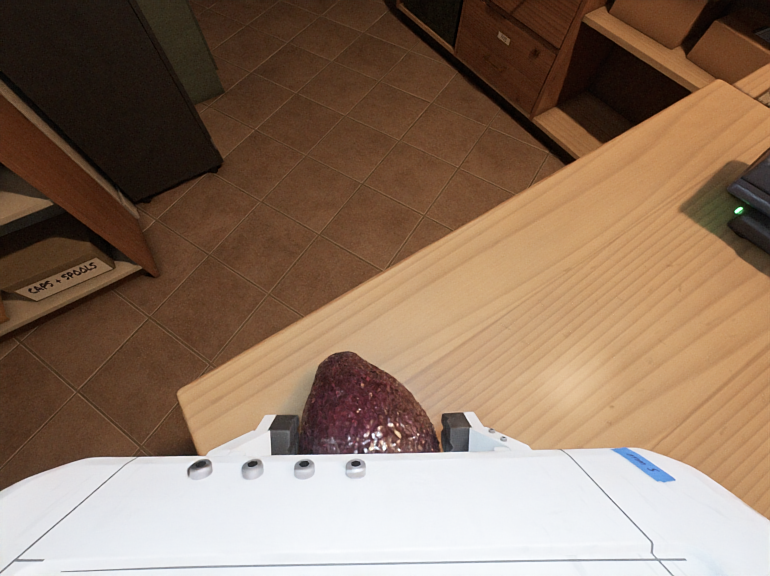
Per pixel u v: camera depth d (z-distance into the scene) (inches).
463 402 8.13
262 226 53.77
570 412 8.03
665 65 40.72
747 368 8.46
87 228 43.89
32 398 42.97
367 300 9.23
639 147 11.56
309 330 8.88
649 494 3.53
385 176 57.95
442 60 71.08
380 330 8.88
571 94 59.90
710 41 38.76
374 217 54.45
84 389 43.42
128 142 46.46
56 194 34.04
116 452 40.39
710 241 10.00
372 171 58.51
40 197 34.43
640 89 54.90
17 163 30.58
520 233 10.11
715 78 39.68
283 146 60.89
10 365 44.70
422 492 3.56
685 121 12.07
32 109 39.96
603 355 8.60
